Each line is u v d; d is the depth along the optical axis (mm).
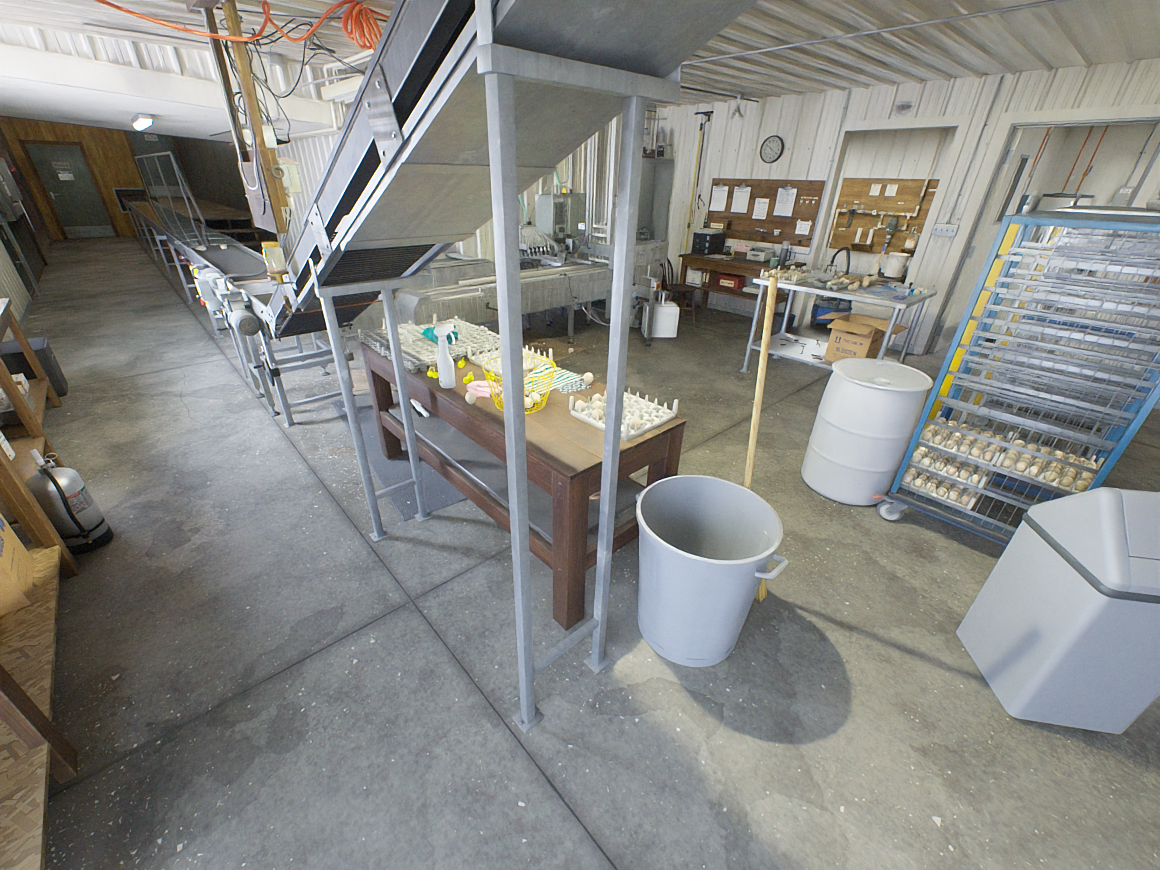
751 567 1535
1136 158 6351
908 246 8317
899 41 3171
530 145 1162
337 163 1331
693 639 1726
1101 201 6685
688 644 1741
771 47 3283
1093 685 1523
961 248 4579
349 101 4014
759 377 1574
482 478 2250
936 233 4647
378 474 2920
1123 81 3605
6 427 2919
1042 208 6768
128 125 5827
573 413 1961
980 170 4320
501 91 771
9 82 3272
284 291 2266
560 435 1821
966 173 4381
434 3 814
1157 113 3528
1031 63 3684
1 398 3034
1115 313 2200
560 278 4361
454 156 1111
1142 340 2672
